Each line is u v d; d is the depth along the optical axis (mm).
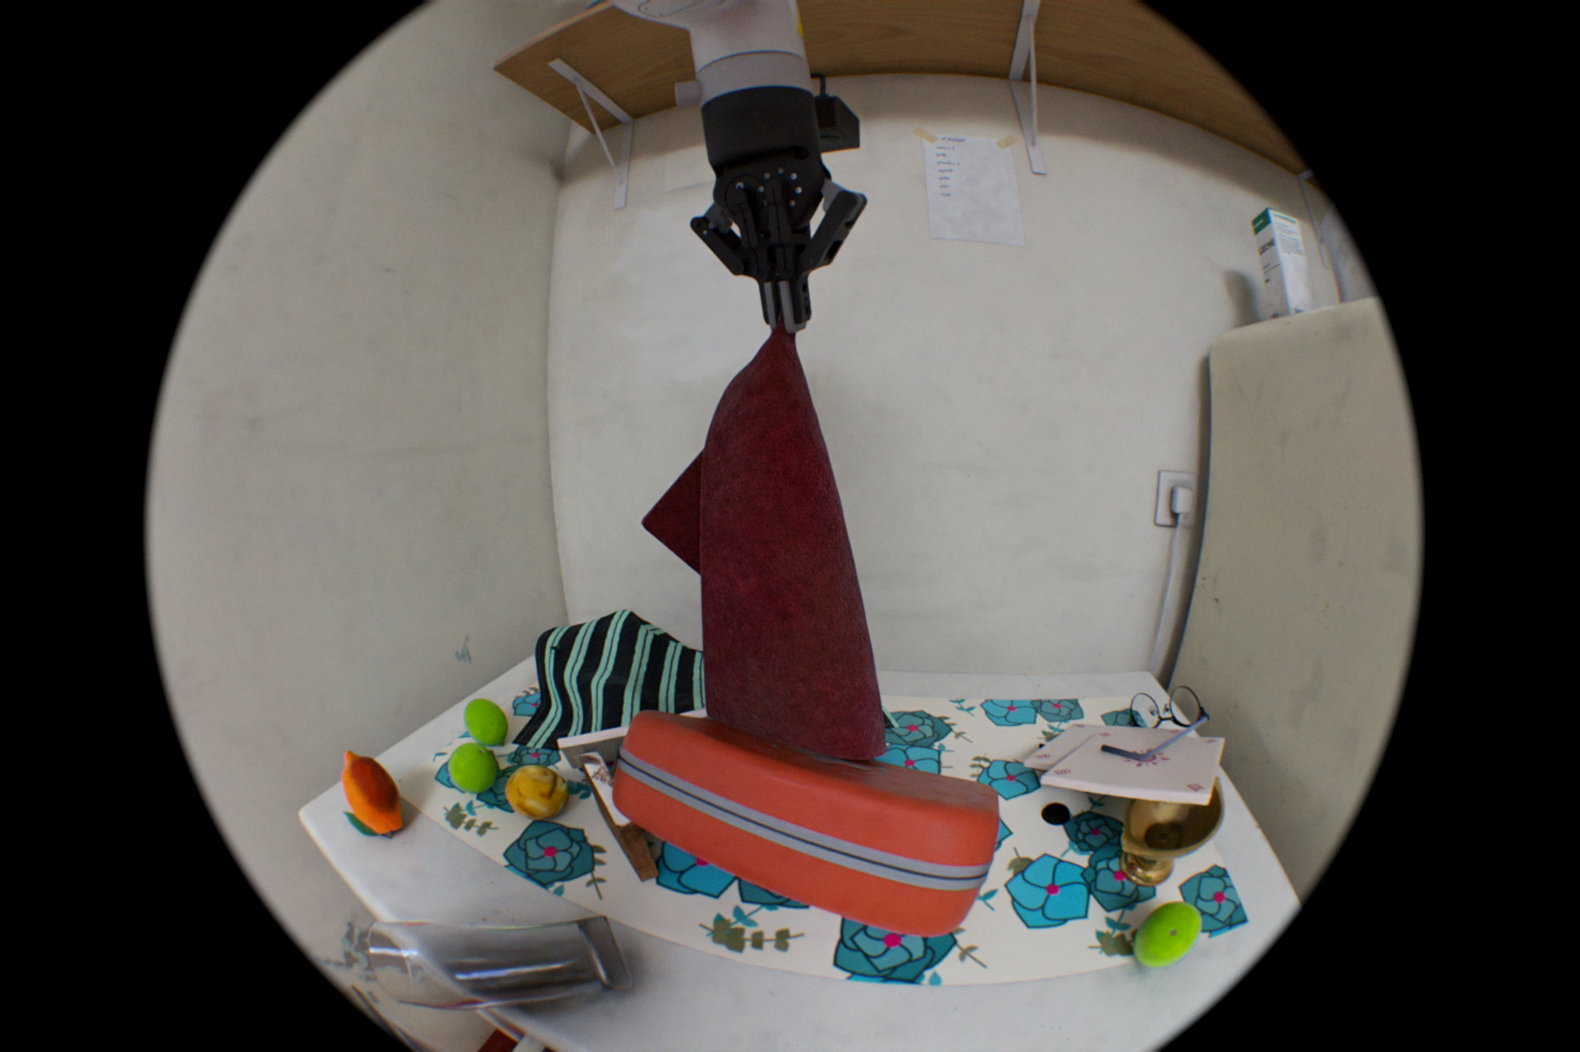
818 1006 193
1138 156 451
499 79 449
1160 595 614
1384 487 154
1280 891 132
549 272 757
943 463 673
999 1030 148
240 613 255
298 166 198
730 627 346
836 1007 191
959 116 527
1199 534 575
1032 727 489
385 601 487
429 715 545
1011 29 341
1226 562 462
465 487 639
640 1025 168
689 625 837
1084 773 300
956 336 627
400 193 385
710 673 365
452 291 546
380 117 280
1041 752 390
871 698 336
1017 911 248
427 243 469
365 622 450
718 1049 156
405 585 524
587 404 798
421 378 525
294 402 323
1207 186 417
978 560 688
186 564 179
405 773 367
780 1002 197
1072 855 288
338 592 409
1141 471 589
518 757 442
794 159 232
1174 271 494
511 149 559
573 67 443
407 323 478
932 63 479
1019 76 455
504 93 478
